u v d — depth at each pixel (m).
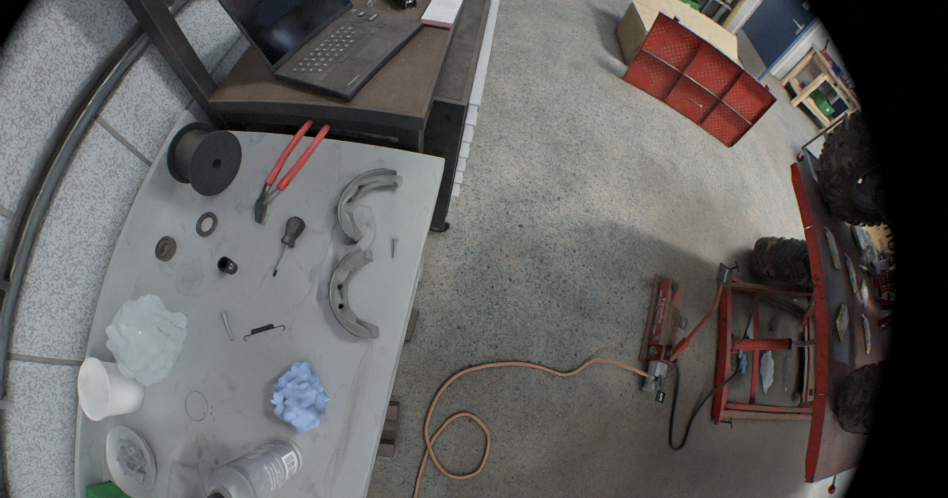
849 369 0.445
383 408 0.466
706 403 1.225
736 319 1.338
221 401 0.461
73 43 0.228
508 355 1.312
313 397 0.432
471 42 0.682
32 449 0.254
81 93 0.283
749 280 1.400
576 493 1.148
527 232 1.452
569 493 1.149
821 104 1.709
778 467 1.063
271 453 0.371
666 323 1.240
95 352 0.413
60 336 0.352
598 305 1.365
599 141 1.606
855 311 0.499
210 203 0.554
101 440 0.414
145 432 0.438
